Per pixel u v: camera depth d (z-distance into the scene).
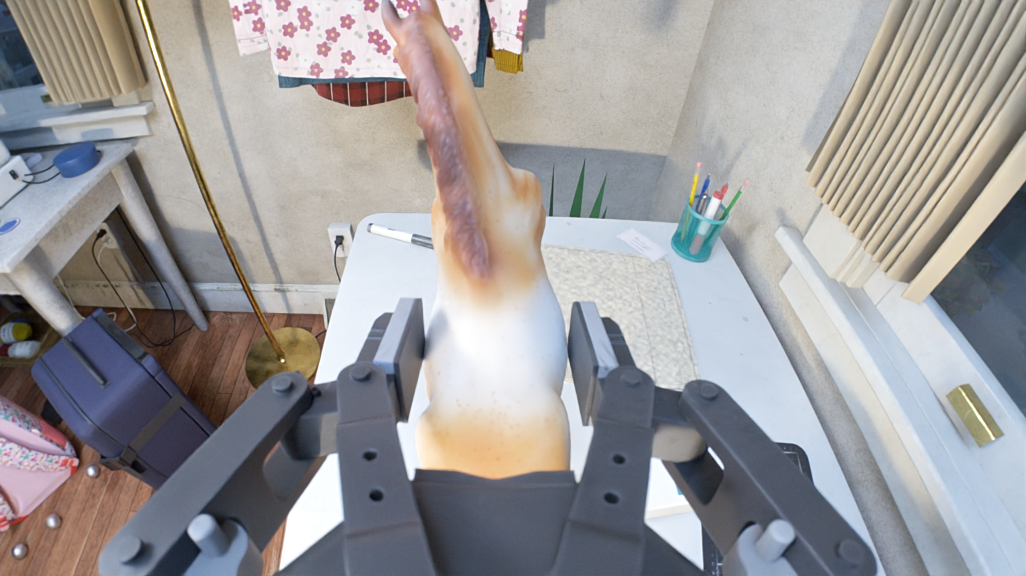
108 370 0.659
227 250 0.974
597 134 1.108
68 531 0.804
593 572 0.051
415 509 0.061
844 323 0.505
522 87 1.000
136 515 0.055
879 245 0.415
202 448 0.071
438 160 0.118
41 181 0.751
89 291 1.305
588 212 1.296
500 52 0.719
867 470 0.476
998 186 0.270
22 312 1.186
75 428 0.569
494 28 0.609
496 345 0.127
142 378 0.679
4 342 1.062
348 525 0.057
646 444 0.076
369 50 0.607
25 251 0.599
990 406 0.346
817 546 0.058
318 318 1.488
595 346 0.115
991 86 0.262
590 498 0.065
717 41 0.860
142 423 0.695
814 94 0.589
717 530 0.082
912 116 0.355
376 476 0.066
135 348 0.708
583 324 0.125
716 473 0.097
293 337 1.396
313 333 1.438
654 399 0.102
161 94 0.870
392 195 1.194
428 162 1.130
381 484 0.065
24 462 0.745
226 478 0.066
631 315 0.644
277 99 0.944
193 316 1.315
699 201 0.740
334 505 0.406
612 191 1.246
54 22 0.628
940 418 0.394
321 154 1.073
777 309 0.711
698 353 0.607
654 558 0.060
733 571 0.066
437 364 0.132
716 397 0.095
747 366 0.596
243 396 1.223
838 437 0.540
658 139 1.127
